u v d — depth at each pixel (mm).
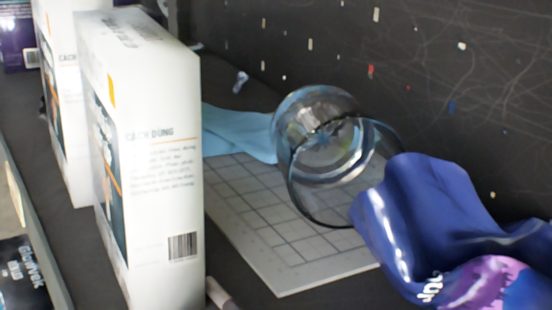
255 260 409
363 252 420
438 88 492
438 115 497
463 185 354
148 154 316
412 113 524
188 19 930
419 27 498
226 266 408
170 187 328
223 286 388
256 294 382
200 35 903
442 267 383
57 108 470
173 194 330
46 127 613
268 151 553
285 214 464
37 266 836
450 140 490
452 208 382
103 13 387
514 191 444
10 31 743
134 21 371
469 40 455
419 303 361
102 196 400
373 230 359
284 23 685
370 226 361
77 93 440
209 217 461
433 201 392
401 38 520
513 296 337
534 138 421
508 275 347
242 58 794
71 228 447
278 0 687
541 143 417
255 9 739
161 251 341
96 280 392
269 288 387
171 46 323
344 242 431
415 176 389
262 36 735
